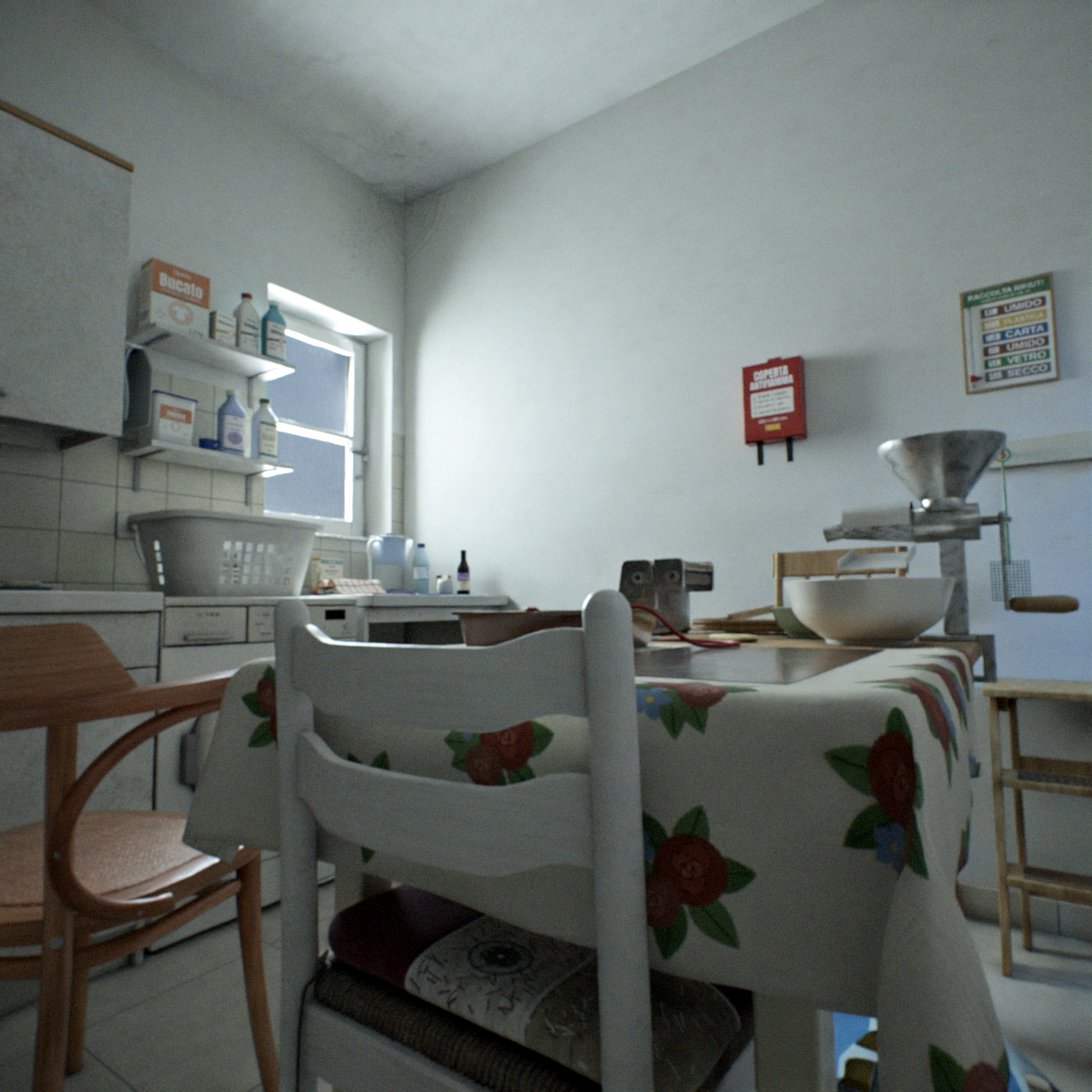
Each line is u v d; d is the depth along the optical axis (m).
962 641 1.116
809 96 2.156
